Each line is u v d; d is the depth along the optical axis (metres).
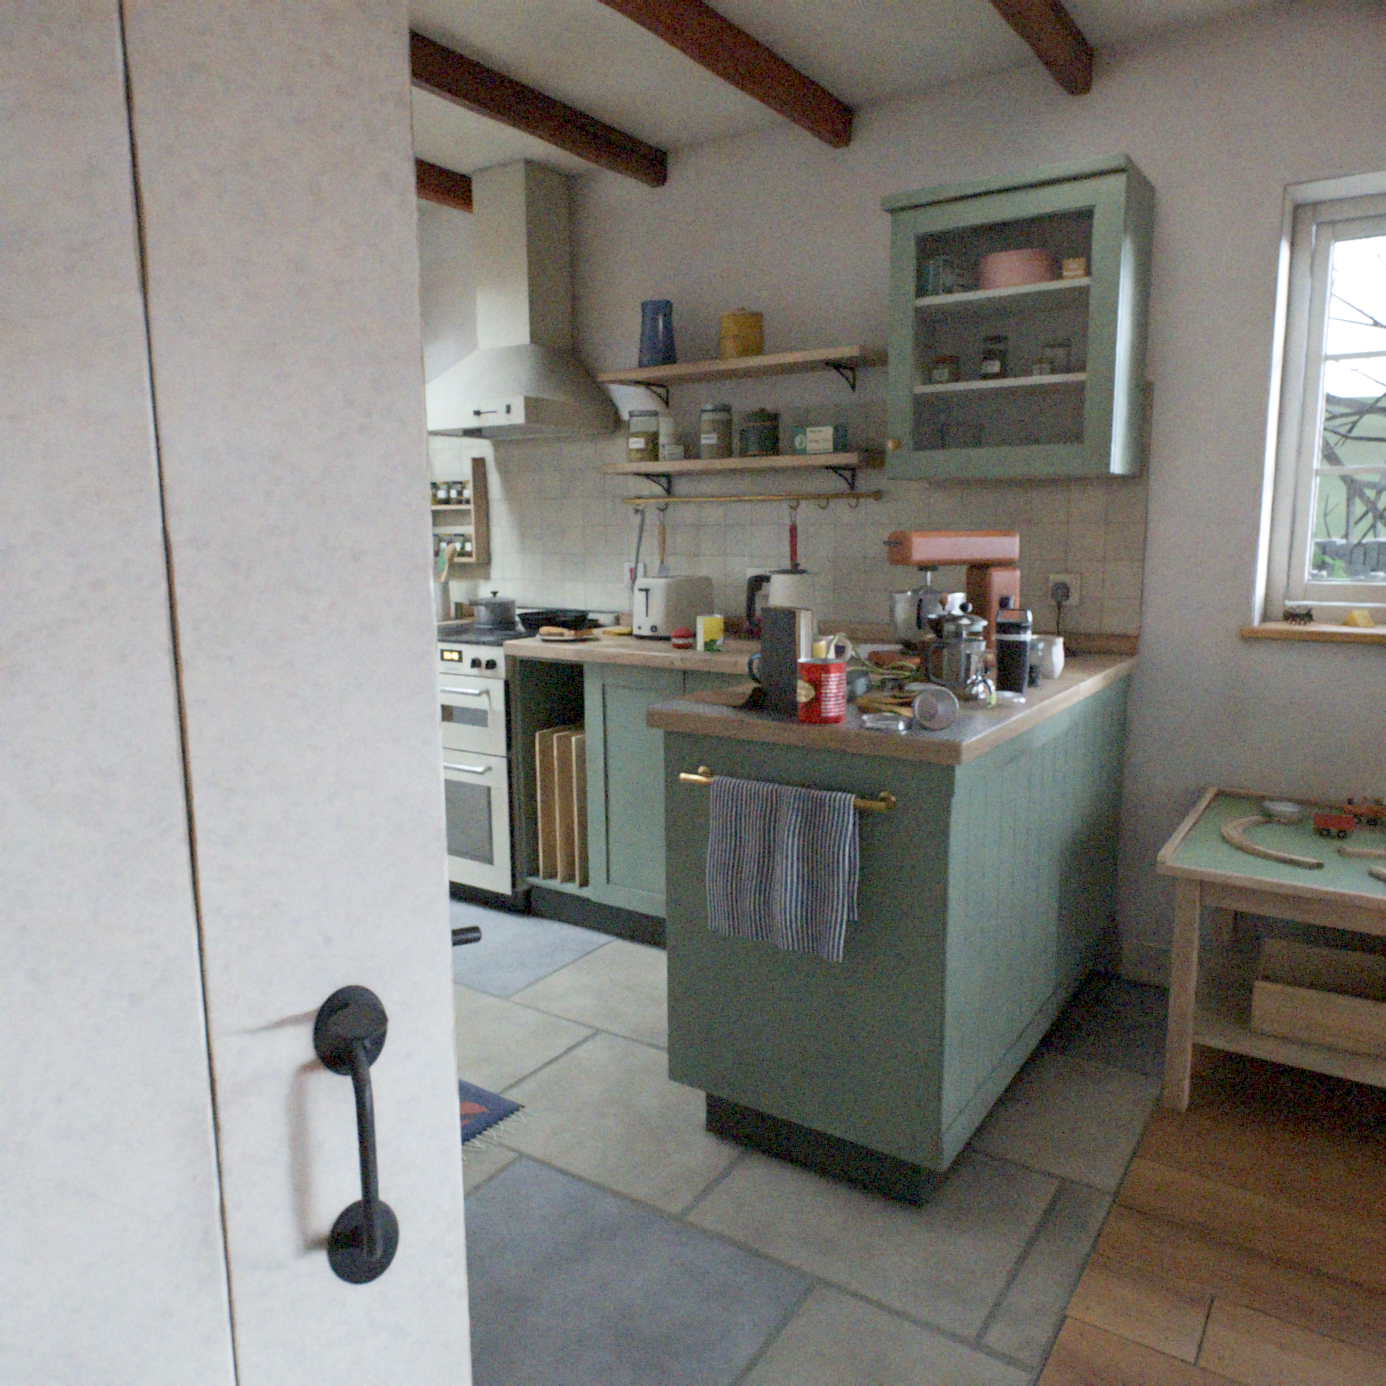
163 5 0.522
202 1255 0.612
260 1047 0.610
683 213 3.478
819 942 1.935
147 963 0.578
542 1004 2.883
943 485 3.108
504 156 3.503
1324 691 2.656
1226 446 2.704
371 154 0.573
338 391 0.581
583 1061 2.576
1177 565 2.803
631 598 3.787
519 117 2.927
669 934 2.200
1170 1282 1.815
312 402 0.576
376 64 0.568
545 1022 2.778
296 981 0.614
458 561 4.130
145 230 0.532
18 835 0.543
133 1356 0.602
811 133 3.035
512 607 3.897
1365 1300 1.770
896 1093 1.955
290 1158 0.626
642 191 3.553
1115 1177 2.106
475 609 3.889
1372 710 2.606
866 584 3.283
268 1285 0.630
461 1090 2.439
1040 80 2.830
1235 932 2.845
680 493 3.614
